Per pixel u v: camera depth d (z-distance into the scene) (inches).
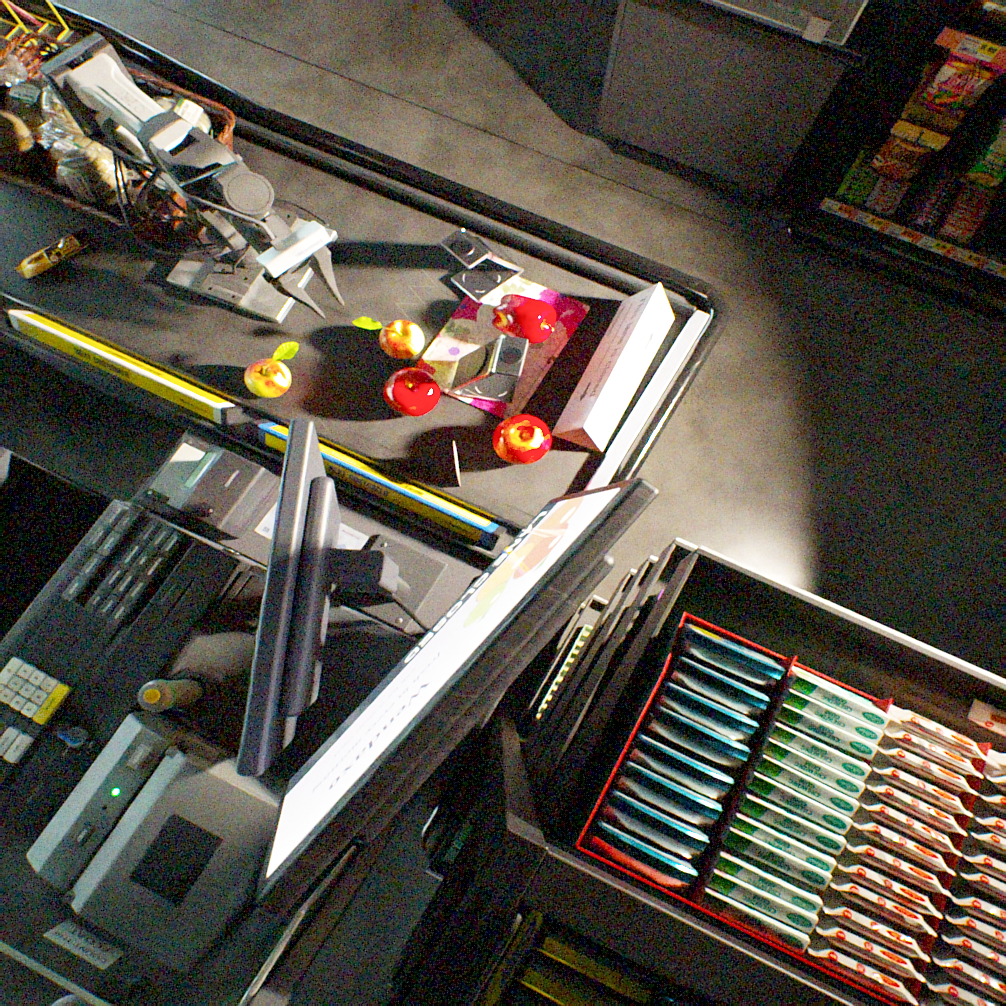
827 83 69.72
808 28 63.02
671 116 81.71
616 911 19.81
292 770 38.45
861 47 63.43
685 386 46.47
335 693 39.49
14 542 51.24
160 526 40.49
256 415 46.49
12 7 52.70
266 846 32.18
